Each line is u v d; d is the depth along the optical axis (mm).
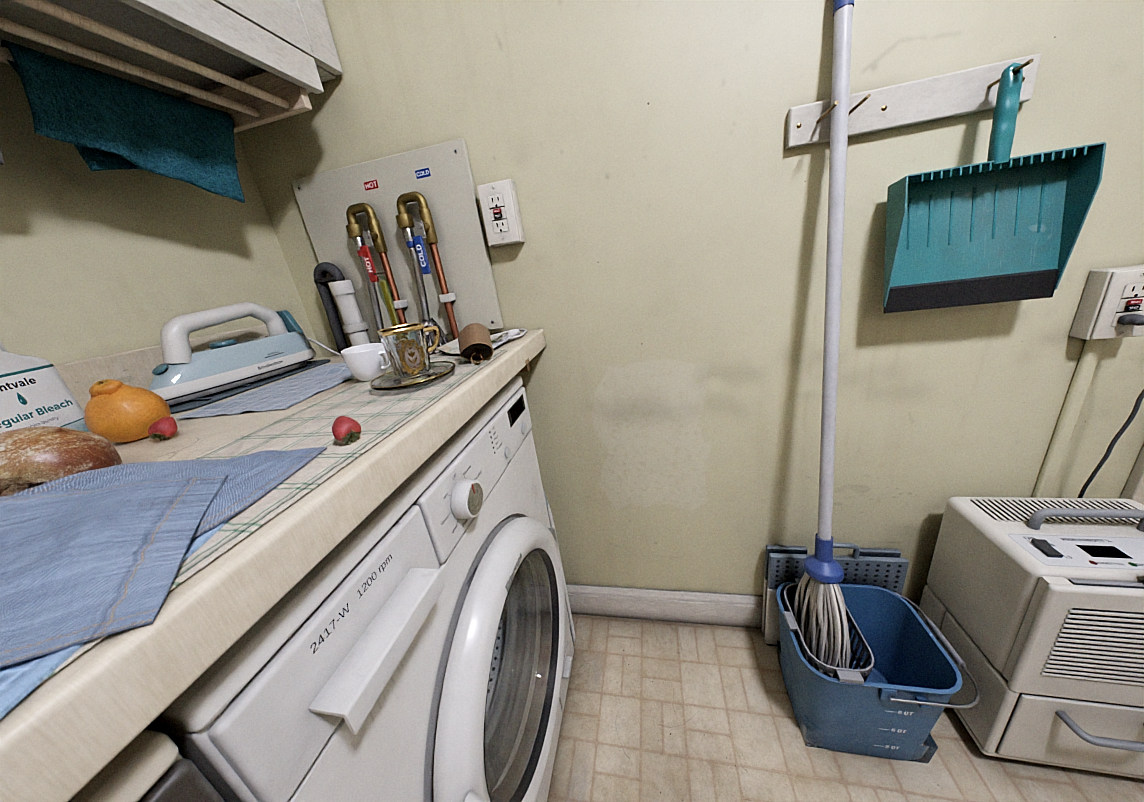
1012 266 597
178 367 604
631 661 993
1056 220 575
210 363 635
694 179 683
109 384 440
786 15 580
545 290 812
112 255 616
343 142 781
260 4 572
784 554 880
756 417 824
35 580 182
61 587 181
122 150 531
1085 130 563
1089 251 613
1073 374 679
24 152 534
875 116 591
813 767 749
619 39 631
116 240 622
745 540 947
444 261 818
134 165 565
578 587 1114
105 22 520
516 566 548
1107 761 645
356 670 290
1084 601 551
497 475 603
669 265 745
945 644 716
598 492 981
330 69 707
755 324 754
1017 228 587
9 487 311
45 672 154
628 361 835
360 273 868
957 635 751
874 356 733
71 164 578
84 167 591
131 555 200
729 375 802
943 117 578
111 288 612
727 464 880
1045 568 583
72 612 174
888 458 801
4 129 519
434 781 393
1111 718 613
